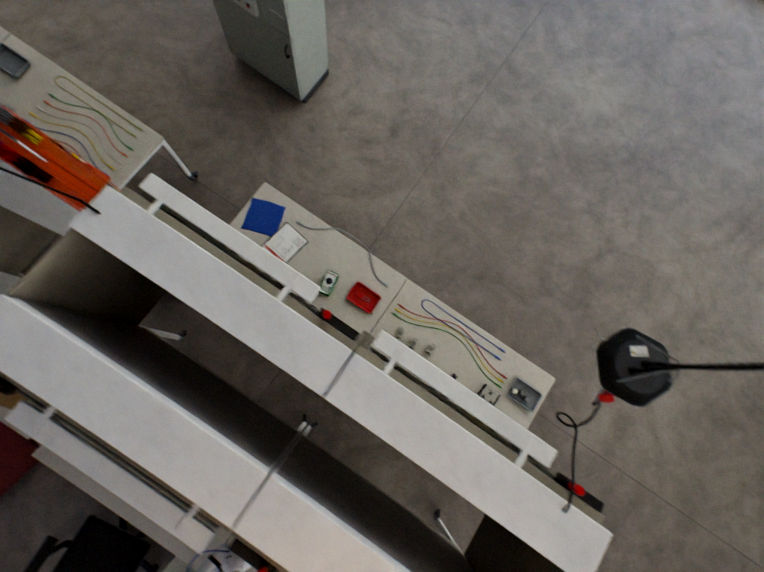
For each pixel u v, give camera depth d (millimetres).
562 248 4506
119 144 3536
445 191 4517
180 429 1937
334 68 4671
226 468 1923
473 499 1987
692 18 5168
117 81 4429
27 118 3511
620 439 4185
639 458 4167
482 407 2165
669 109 4921
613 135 4805
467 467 2010
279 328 2055
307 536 1901
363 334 3405
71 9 4529
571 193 4633
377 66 4720
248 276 2189
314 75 4380
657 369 1900
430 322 3475
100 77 4421
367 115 4603
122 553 3242
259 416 2906
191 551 3039
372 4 4855
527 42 4935
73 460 1971
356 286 3477
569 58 4941
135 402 1943
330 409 4005
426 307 3499
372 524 2281
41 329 1969
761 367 1465
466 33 4890
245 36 4050
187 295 2048
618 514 4056
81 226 2068
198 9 4657
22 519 3653
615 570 3965
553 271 4450
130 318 3025
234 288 2073
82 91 3592
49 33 4460
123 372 1990
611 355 2067
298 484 2083
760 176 4852
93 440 2020
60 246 2083
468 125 4683
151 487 1986
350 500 2430
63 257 2142
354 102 4618
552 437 4133
